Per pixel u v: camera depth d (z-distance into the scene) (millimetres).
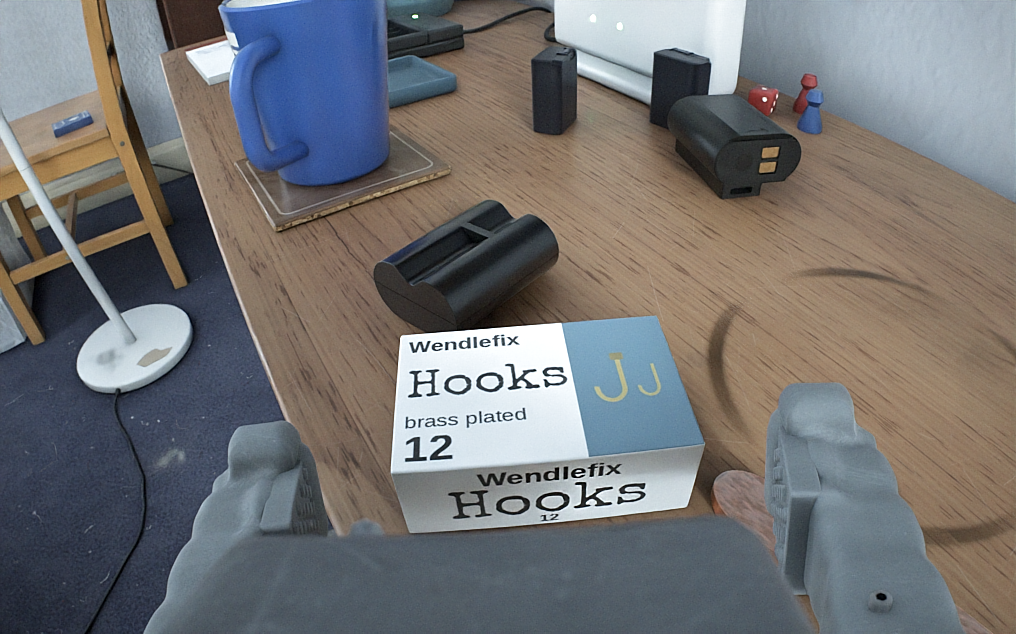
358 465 182
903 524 85
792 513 99
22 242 1741
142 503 984
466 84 435
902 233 269
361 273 258
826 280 242
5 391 1205
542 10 602
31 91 1575
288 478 123
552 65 330
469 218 240
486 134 362
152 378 1209
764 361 209
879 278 242
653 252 261
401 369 173
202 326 1356
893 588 71
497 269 220
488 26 561
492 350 177
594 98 404
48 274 1575
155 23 1683
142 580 868
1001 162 309
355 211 299
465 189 310
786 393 127
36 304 1463
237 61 231
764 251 260
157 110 1837
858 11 354
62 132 1177
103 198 1877
